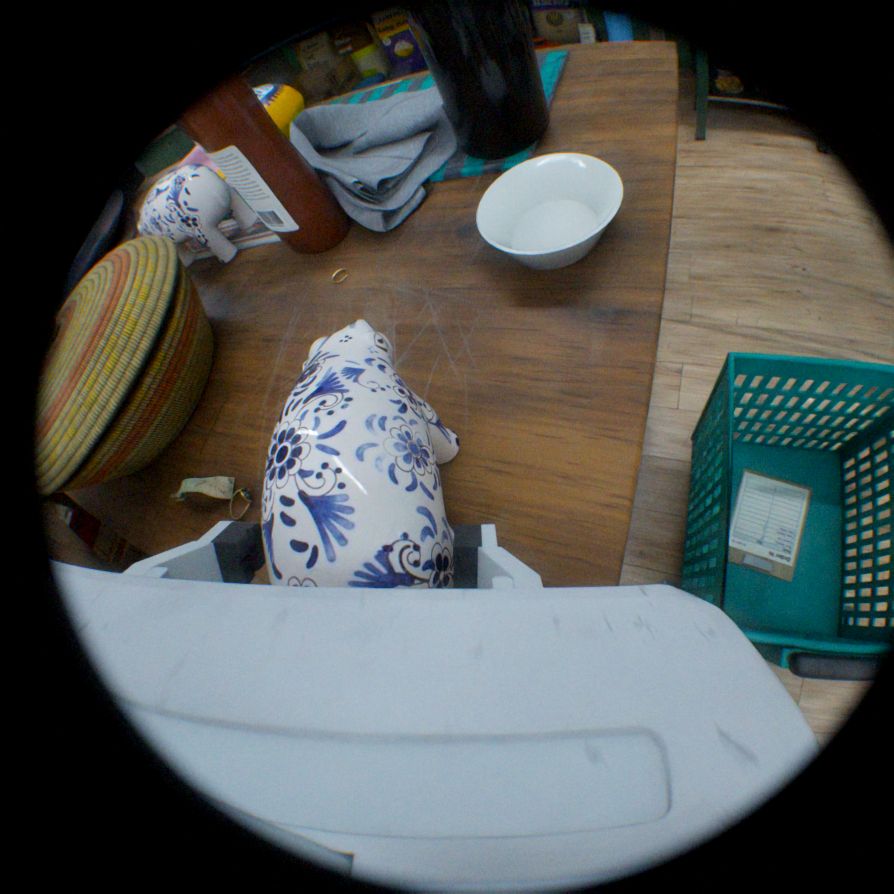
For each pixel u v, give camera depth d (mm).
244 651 71
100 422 209
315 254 314
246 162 232
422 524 130
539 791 52
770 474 823
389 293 269
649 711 62
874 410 600
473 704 64
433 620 82
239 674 66
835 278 974
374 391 148
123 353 214
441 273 261
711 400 713
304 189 263
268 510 127
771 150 1182
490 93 230
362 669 69
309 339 279
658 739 58
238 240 368
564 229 237
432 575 130
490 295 241
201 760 51
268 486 131
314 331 280
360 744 58
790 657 390
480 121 249
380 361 167
